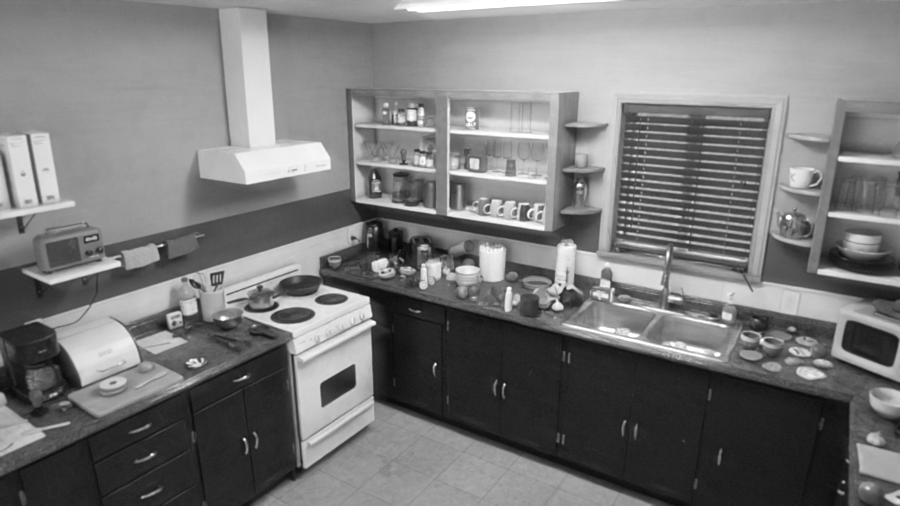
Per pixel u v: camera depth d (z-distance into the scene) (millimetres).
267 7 3089
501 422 3556
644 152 3351
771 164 2971
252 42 3133
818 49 2755
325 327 3282
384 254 4359
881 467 1988
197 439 2708
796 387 2574
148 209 2977
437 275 3823
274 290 3681
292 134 3690
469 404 3659
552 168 3335
